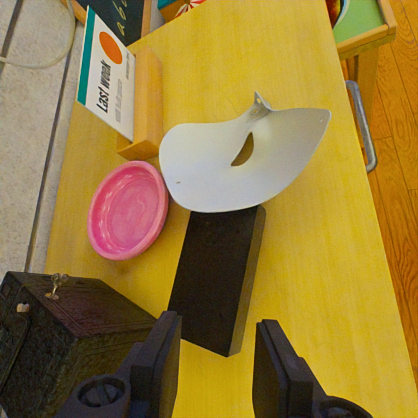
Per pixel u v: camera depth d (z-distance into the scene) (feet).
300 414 0.192
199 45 1.236
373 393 0.607
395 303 0.635
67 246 1.291
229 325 0.687
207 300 0.737
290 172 0.700
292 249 0.783
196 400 0.794
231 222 0.771
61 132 1.579
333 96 0.851
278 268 0.787
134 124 1.113
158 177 0.987
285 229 0.809
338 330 0.672
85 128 1.509
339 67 0.870
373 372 0.617
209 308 0.727
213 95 1.104
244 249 0.727
